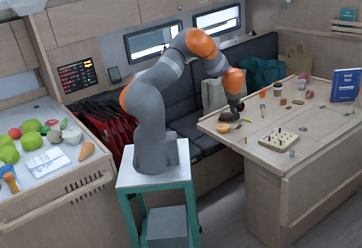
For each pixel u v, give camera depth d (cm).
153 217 199.6
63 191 152.8
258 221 204.4
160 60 155.7
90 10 212.6
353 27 255.0
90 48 223.4
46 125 196.4
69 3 203.7
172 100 271.1
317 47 290.7
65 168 156.8
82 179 156.4
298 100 220.1
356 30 249.5
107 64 277.5
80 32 213.9
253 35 321.4
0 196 144.4
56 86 216.6
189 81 275.4
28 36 216.9
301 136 184.9
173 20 299.4
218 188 261.2
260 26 336.5
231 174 265.8
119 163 222.6
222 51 287.7
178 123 270.1
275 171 162.0
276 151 175.7
